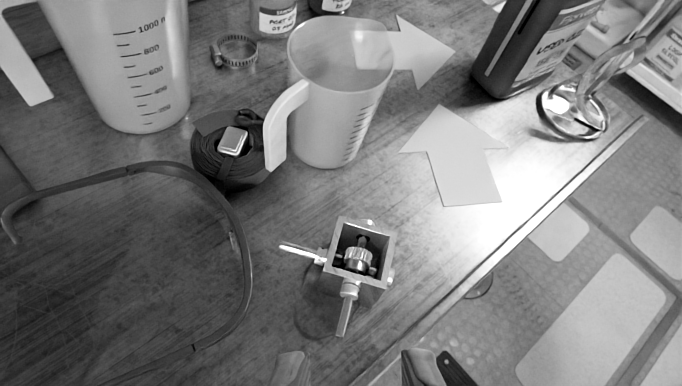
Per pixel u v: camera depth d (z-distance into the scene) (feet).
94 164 1.457
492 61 1.799
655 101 6.449
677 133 6.181
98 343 1.197
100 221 1.365
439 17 2.114
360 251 1.274
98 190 1.414
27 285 1.242
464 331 4.306
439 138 1.734
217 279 1.331
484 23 2.144
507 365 4.206
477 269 1.438
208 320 1.269
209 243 1.383
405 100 1.812
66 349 1.178
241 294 1.320
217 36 1.829
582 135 1.868
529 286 4.654
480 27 2.124
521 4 1.597
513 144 1.783
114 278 1.287
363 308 1.356
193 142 1.472
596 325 4.544
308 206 1.501
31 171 1.411
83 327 1.210
